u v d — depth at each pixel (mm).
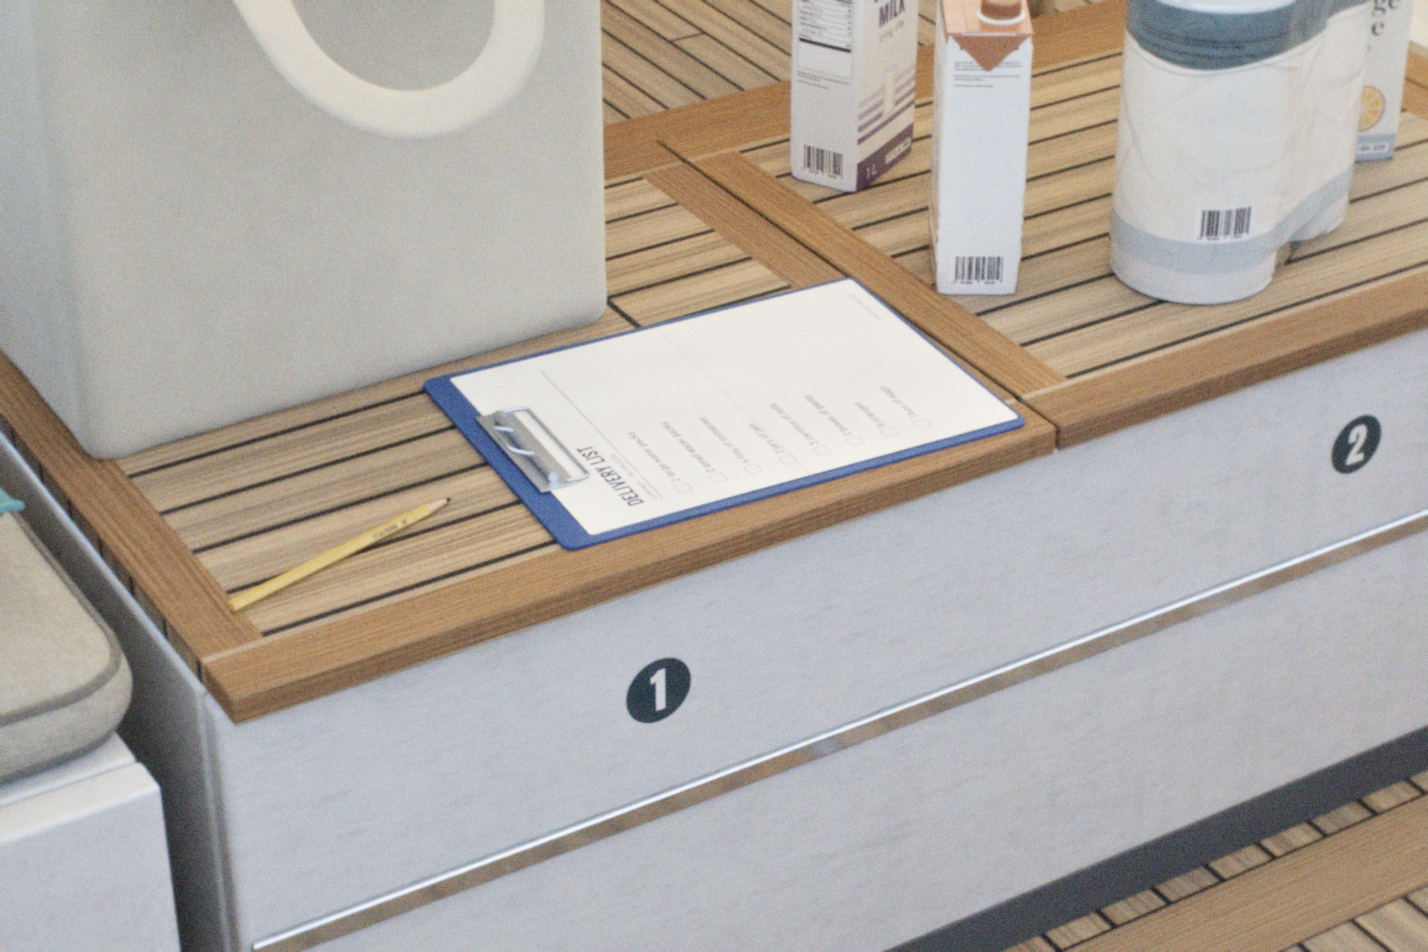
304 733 1670
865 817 1956
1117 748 2065
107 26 1689
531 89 1868
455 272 1898
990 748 1992
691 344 1939
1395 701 2217
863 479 1800
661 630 1781
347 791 1706
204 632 1659
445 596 1690
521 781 1776
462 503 1778
